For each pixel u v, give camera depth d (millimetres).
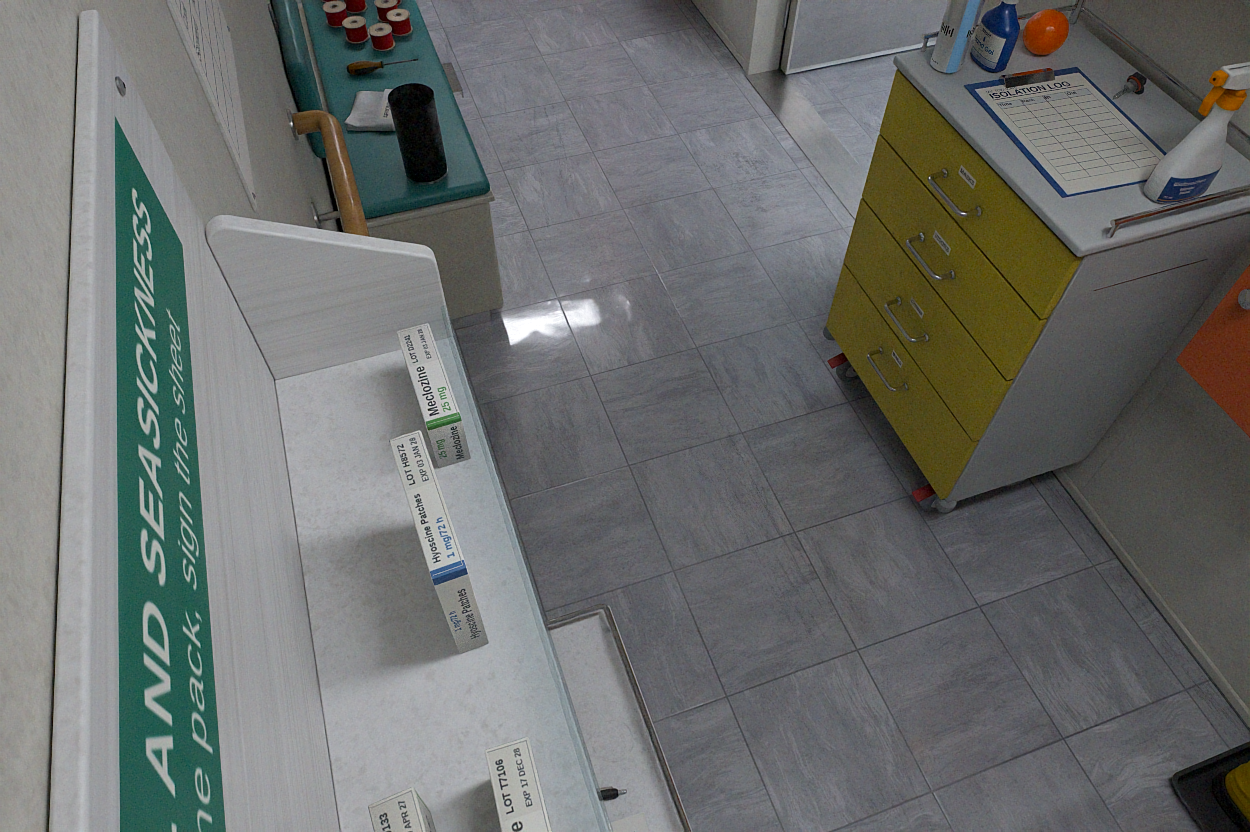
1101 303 1480
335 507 509
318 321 541
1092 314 1499
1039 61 1627
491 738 431
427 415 497
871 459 2179
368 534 498
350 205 1343
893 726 1785
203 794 252
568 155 2897
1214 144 1309
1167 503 1845
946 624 1919
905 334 1797
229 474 385
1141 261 1419
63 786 189
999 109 1527
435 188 2054
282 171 1112
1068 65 1620
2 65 280
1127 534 1981
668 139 2953
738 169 2860
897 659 1870
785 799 1700
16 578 202
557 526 2058
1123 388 1779
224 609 323
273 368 558
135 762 215
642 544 2031
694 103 3079
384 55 2389
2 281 237
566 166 2863
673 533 2049
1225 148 1473
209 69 702
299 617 446
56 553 225
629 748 936
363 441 537
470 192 2070
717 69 3207
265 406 512
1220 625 1797
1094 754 1755
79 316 271
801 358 2375
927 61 1624
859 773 1730
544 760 425
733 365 2358
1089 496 2067
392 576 483
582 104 3070
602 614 1027
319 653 456
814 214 2730
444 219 2104
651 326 2441
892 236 1824
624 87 3134
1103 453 1986
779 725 1785
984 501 2108
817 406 2277
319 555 490
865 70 3211
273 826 310
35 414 235
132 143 376
